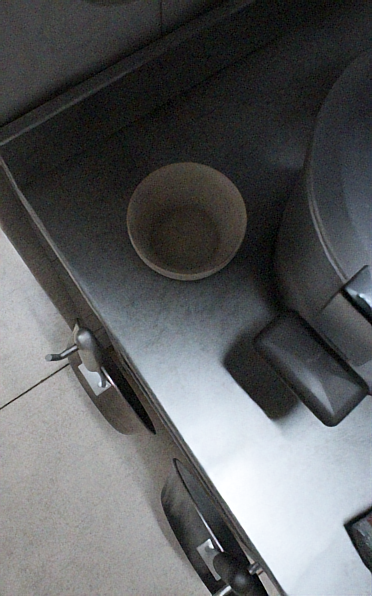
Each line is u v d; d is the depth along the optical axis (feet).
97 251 1.763
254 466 1.613
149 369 1.674
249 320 1.720
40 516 4.188
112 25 1.593
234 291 1.742
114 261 1.756
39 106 1.610
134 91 1.740
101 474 4.275
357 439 1.639
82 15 1.497
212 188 1.723
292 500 1.592
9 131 1.584
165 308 1.723
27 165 1.727
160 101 1.871
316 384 1.259
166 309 1.722
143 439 4.348
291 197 1.544
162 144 1.863
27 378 4.441
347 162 1.214
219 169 1.846
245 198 1.822
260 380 1.675
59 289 2.919
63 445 4.321
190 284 1.744
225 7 1.709
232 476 1.604
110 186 1.820
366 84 1.267
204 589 4.093
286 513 1.583
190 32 1.683
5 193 1.942
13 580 4.074
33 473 4.263
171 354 1.688
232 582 1.716
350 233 1.178
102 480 4.264
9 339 4.515
